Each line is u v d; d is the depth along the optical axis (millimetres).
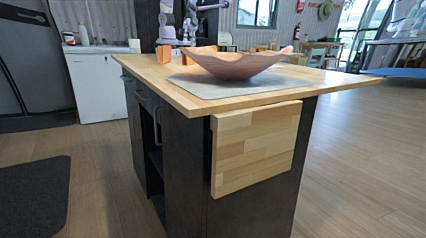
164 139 879
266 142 647
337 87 781
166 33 1315
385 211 1539
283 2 4131
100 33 2833
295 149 812
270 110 610
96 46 2473
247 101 586
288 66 1172
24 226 1348
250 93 638
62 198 1504
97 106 2577
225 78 778
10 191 1593
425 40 4476
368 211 1518
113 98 2636
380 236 1363
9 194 1576
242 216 777
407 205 1621
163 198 1393
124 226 1311
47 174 1734
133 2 2893
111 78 2554
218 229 731
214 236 732
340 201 1575
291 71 1031
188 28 1138
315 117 3089
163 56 1070
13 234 1318
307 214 1446
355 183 1772
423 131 2791
